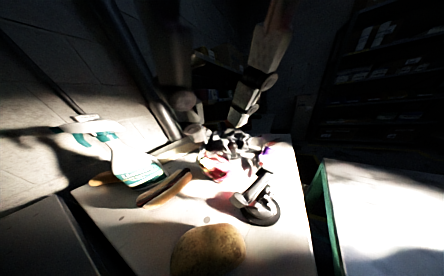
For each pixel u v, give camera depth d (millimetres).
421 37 1007
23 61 329
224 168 265
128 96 564
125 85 550
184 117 58
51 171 391
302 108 1843
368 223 180
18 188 342
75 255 183
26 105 340
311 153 1705
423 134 1489
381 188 234
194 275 107
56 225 243
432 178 239
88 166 468
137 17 563
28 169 353
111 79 502
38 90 354
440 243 149
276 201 217
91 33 438
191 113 54
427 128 1611
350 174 280
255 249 159
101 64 470
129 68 503
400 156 1372
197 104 51
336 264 161
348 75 1363
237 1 1569
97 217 248
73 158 430
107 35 440
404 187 229
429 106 1442
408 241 155
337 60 1289
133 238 196
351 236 168
